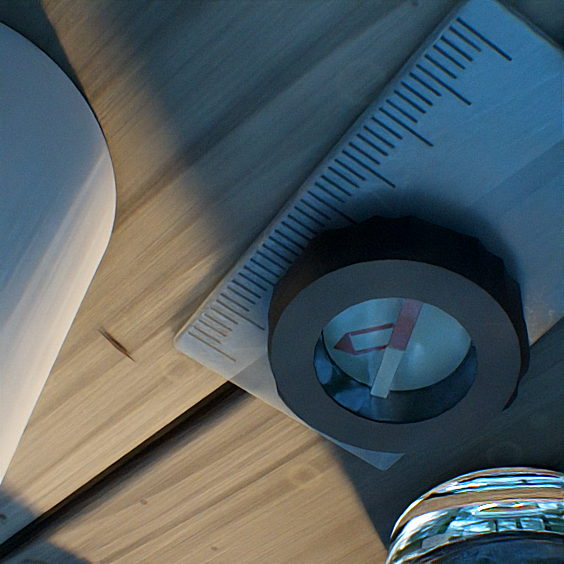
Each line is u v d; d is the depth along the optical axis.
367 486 0.239
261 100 0.181
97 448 0.242
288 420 0.229
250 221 0.197
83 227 0.176
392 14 0.167
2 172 0.153
